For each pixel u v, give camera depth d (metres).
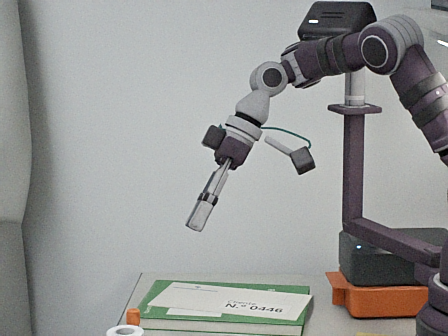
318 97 1.572
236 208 1.616
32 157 1.621
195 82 1.580
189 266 1.640
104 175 1.619
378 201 1.599
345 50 1.095
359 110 1.321
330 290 1.504
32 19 1.577
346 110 1.317
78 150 1.614
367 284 1.359
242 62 1.569
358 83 1.331
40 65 1.591
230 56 1.569
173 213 1.624
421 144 1.576
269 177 1.602
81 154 1.615
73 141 1.611
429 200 1.593
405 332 1.324
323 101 1.573
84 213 1.634
